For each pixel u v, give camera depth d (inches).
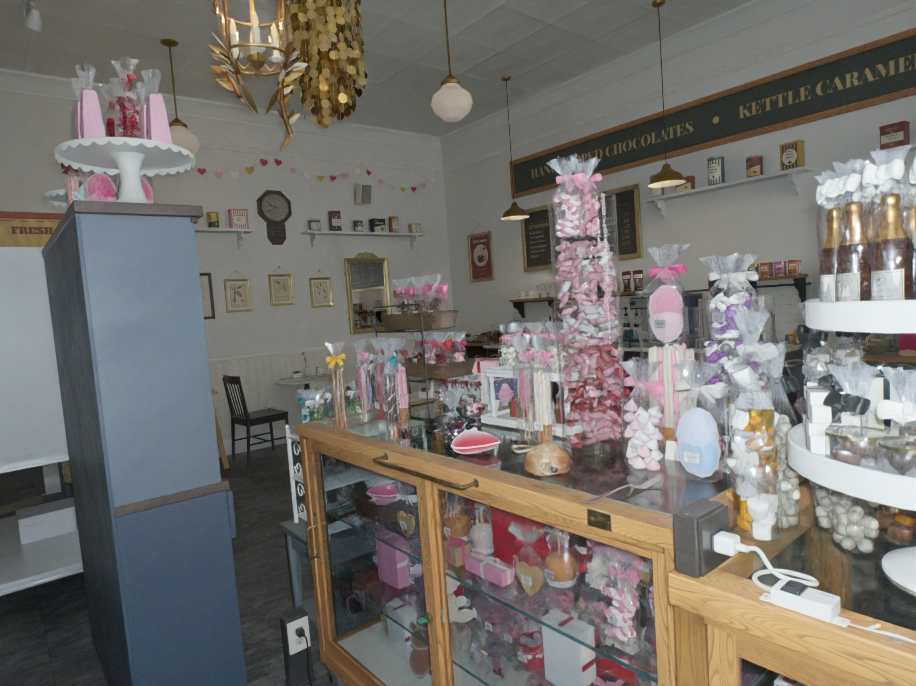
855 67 162.92
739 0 178.30
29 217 195.21
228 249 238.66
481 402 93.27
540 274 263.86
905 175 157.34
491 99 251.43
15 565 117.30
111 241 65.81
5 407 108.09
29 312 110.35
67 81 198.75
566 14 179.32
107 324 65.66
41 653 100.64
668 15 184.97
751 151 187.74
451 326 78.70
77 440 86.16
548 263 258.60
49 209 199.68
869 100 160.70
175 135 175.34
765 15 179.23
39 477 187.91
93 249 64.70
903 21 154.08
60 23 163.01
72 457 95.36
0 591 108.55
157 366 69.03
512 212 226.67
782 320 185.47
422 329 75.96
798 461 31.71
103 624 85.32
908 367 143.53
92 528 82.83
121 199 68.85
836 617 28.05
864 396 34.57
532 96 250.29
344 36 99.90
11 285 108.50
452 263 311.69
